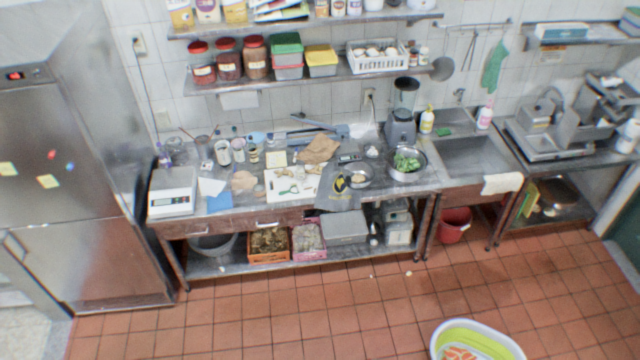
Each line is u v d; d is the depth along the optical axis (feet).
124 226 7.080
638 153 8.766
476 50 8.464
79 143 5.724
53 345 8.620
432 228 9.188
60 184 6.200
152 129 8.713
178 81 8.010
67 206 6.550
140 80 7.864
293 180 8.297
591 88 9.062
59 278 7.891
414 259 10.110
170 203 7.693
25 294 8.146
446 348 8.486
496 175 8.317
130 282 8.295
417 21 7.365
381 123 9.452
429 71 7.671
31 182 6.083
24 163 5.811
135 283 8.343
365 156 8.865
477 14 7.880
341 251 9.709
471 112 9.595
